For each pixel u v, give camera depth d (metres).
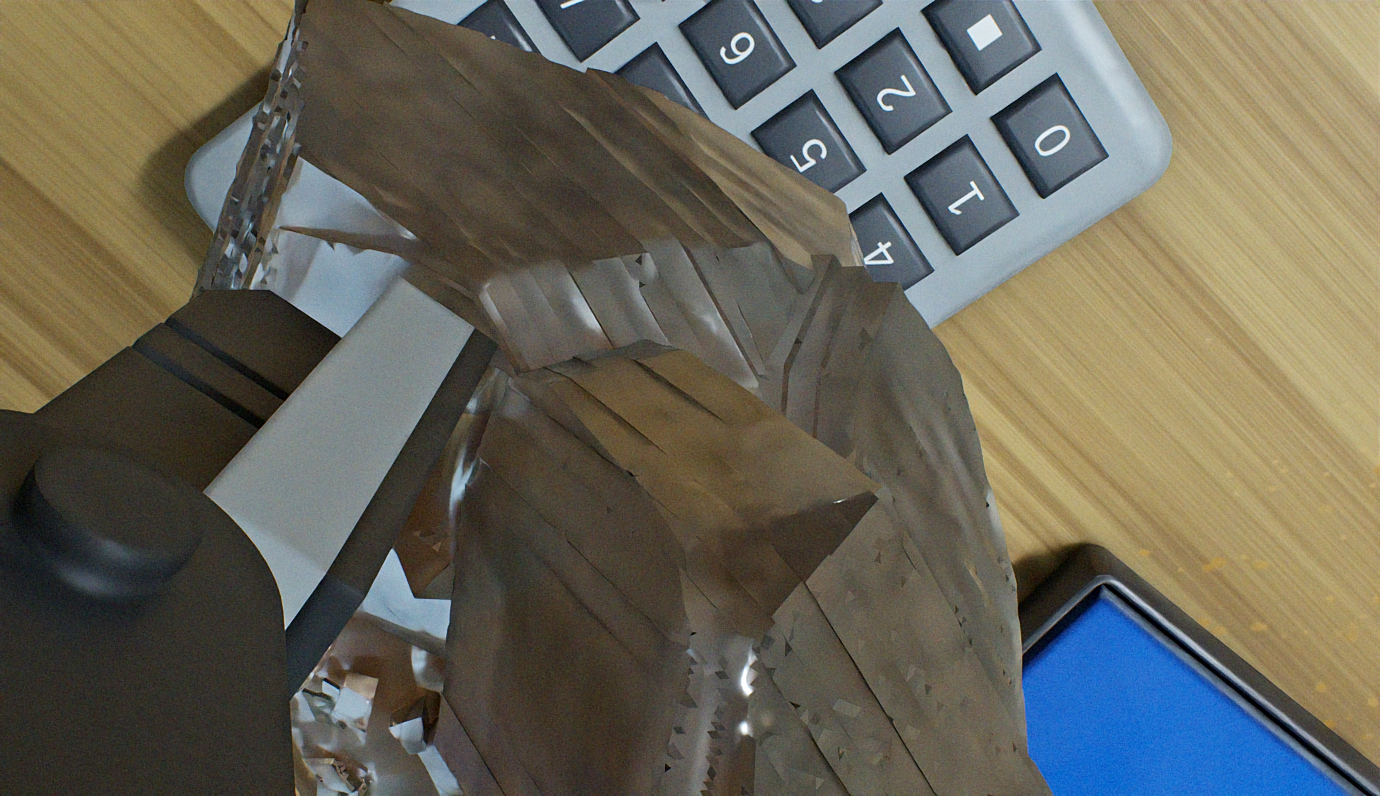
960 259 0.272
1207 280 0.284
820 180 0.266
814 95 0.263
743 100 0.262
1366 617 0.304
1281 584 0.303
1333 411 0.291
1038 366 0.292
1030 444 0.298
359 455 0.064
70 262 0.301
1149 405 0.293
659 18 0.261
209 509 0.051
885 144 0.264
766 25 0.259
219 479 0.055
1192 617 0.307
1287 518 0.299
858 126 0.265
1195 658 0.306
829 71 0.263
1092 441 0.296
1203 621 0.307
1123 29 0.271
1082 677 0.298
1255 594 0.304
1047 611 0.295
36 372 0.310
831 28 0.258
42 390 0.311
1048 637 0.299
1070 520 0.302
